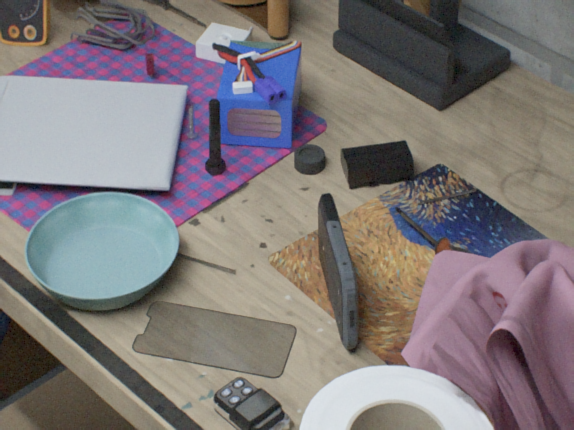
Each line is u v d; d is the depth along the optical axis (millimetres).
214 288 1499
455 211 1592
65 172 1613
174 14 1911
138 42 1824
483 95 1770
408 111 1744
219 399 1359
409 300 1481
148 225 1550
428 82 1747
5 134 1665
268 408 1346
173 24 1892
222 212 1595
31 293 1491
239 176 1640
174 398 1379
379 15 1783
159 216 1545
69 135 1666
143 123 1688
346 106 1751
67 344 1440
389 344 1432
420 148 1687
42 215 1585
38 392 1988
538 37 1794
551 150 1685
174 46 1847
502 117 1735
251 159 1665
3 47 1848
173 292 1494
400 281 1504
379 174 1625
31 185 1626
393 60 1784
